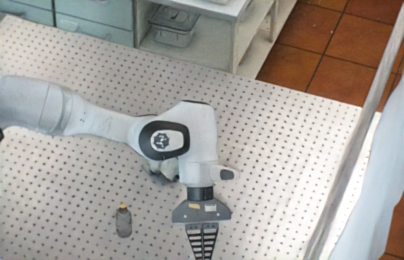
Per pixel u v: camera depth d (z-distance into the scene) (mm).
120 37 3920
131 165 2751
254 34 4029
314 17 4686
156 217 2618
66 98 2155
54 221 2599
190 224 2260
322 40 4564
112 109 2911
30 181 2699
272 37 4364
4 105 2132
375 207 1973
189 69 3047
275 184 2713
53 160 2758
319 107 2938
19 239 2552
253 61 4290
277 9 4300
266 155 2791
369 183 1842
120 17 3854
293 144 2825
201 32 4009
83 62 3059
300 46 4529
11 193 2666
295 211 2644
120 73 3026
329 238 2580
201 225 2260
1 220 2597
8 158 2759
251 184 2711
